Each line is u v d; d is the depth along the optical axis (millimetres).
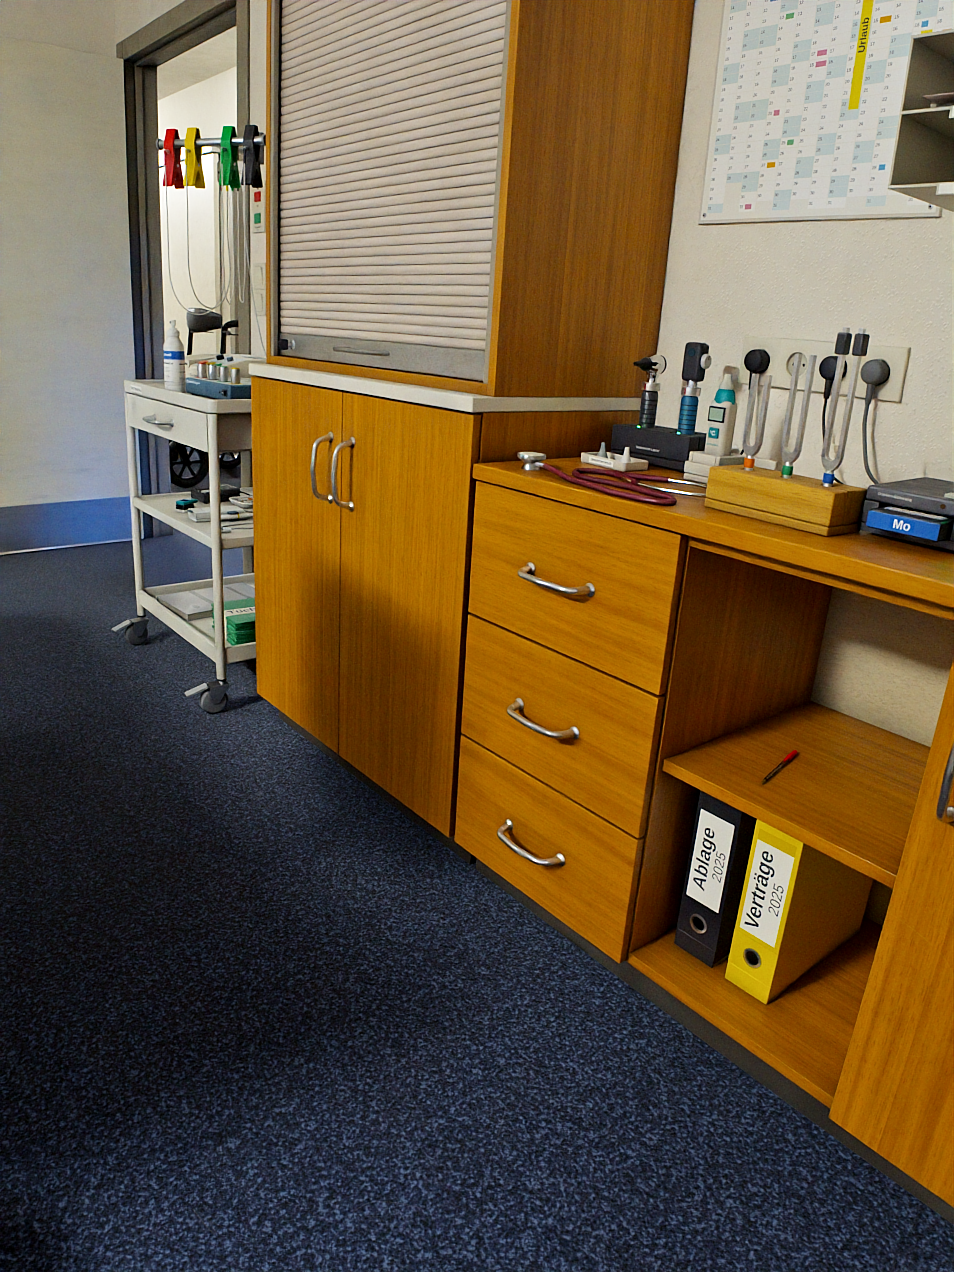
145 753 2103
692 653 1238
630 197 1500
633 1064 1286
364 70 1603
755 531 1061
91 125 3365
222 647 2282
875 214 1290
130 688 2454
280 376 1895
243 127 2721
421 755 1713
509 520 1404
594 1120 1187
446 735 1636
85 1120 1130
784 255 1425
